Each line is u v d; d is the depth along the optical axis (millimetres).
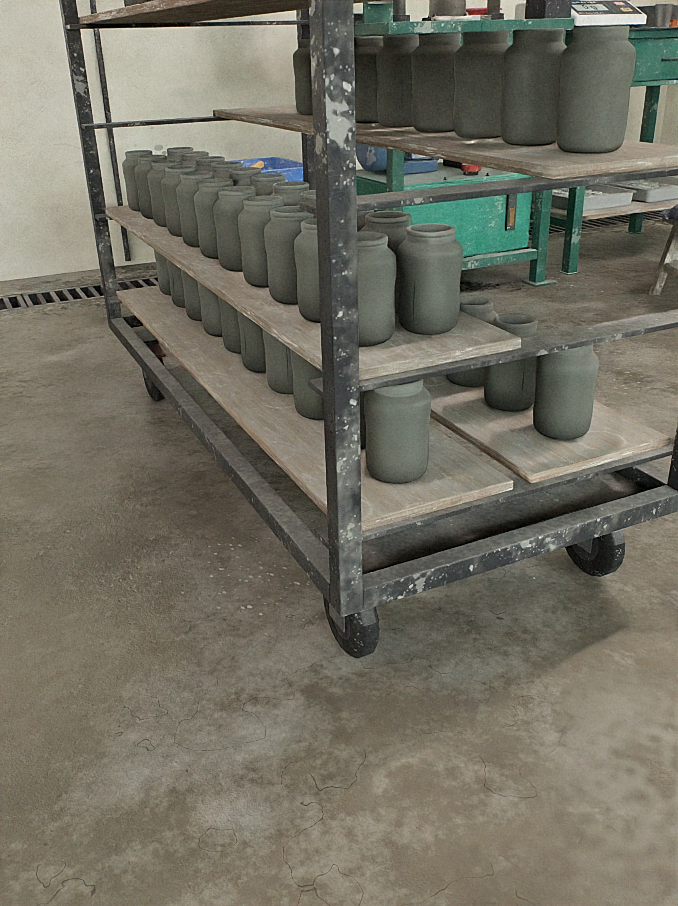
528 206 2795
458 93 1183
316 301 1042
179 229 1558
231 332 1521
